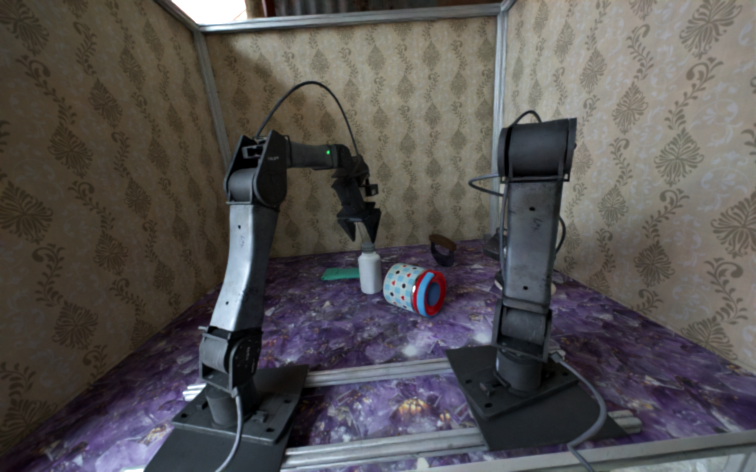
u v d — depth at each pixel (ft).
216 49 3.343
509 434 1.133
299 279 3.203
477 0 4.189
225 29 3.212
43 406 1.491
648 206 1.876
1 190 1.400
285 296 2.784
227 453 1.151
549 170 0.980
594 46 2.180
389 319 2.207
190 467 1.107
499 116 3.677
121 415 1.487
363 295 2.664
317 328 2.164
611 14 2.014
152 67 2.525
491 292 2.513
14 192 1.451
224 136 3.560
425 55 3.487
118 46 2.179
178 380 1.717
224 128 3.579
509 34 3.339
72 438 1.373
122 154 2.125
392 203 4.010
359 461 1.131
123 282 2.034
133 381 1.741
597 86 2.186
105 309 1.880
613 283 2.206
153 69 2.535
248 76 3.444
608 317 1.997
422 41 3.441
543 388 1.306
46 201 1.592
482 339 1.868
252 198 1.262
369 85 3.550
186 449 1.183
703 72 1.513
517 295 1.225
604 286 2.295
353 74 3.503
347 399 1.470
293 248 4.122
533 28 2.889
